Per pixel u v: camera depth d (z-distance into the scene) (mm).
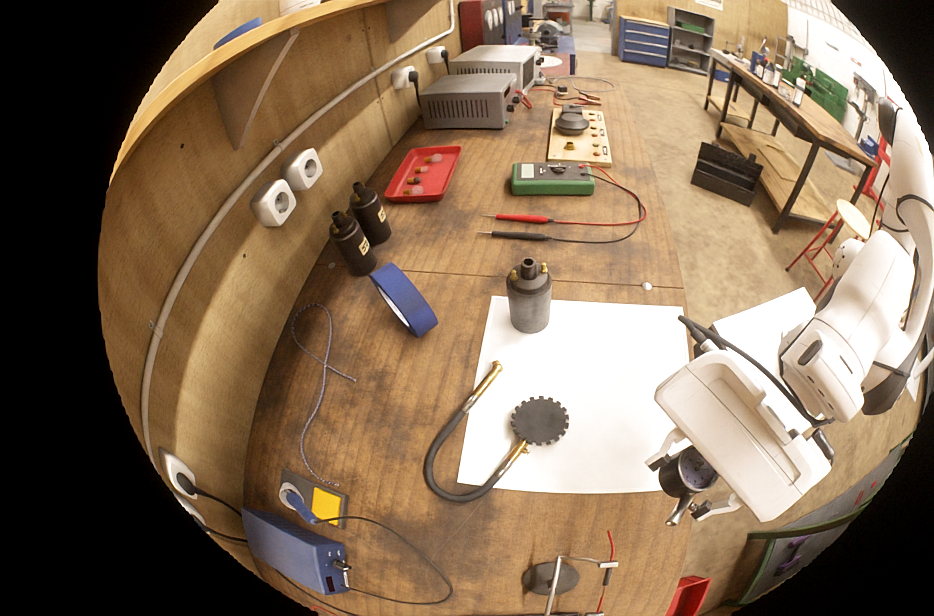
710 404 233
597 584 265
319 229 655
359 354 512
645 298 570
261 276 483
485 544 322
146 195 185
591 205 723
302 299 583
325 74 534
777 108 1747
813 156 1362
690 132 2792
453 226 692
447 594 252
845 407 120
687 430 236
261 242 476
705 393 238
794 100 1424
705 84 4005
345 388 472
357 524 323
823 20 1673
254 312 464
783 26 3008
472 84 895
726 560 713
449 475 392
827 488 787
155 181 199
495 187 770
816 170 2579
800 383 187
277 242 522
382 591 236
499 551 314
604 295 577
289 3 221
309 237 622
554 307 562
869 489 453
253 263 459
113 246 117
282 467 365
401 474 388
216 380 346
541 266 449
